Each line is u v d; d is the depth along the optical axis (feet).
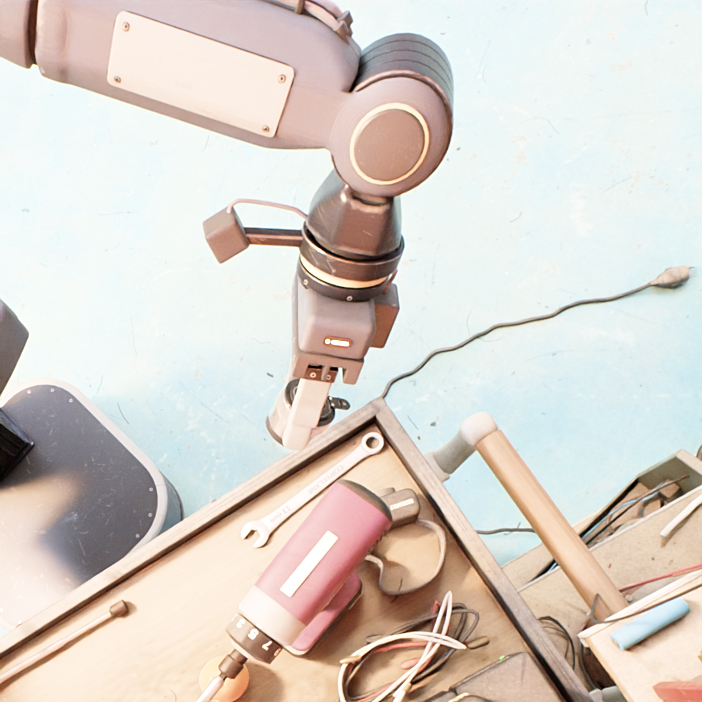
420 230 5.775
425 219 5.772
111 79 1.491
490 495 5.511
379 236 1.603
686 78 5.385
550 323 5.494
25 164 6.680
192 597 2.832
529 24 5.684
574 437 5.398
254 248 6.096
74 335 6.440
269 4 1.424
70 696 2.925
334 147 1.491
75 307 6.456
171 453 6.146
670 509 3.503
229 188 6.186
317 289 1.744
